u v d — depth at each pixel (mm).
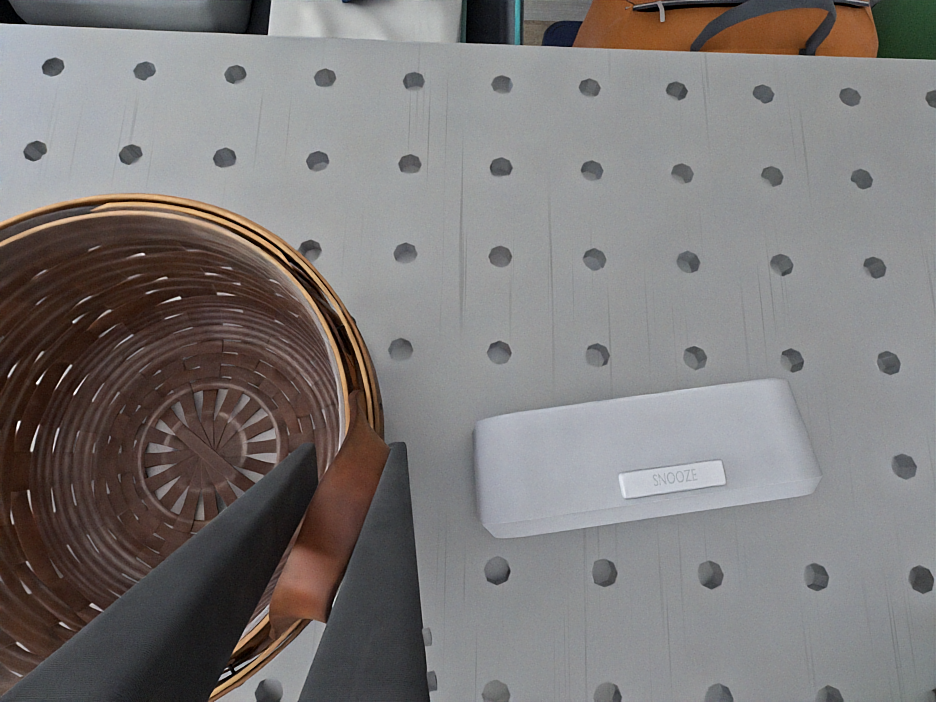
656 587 284
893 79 354
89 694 81
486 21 770
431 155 334
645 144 339
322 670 85
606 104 345
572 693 272
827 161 340
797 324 317
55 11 695
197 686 101
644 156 338
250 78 342
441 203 327
